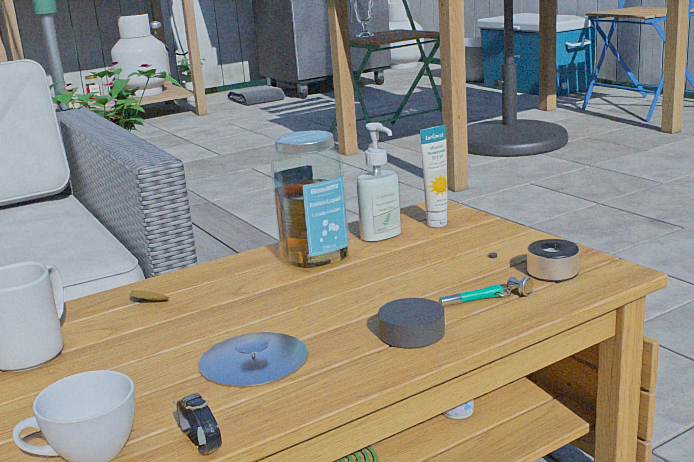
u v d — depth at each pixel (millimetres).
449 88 2673
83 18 4629
